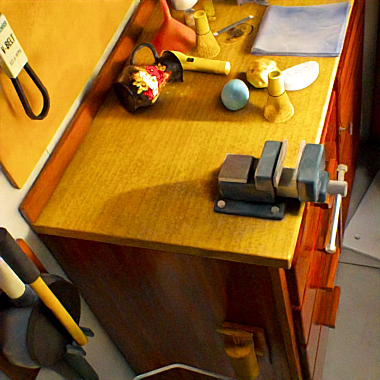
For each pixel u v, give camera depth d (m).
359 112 2.023
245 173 1.025
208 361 1.475
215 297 1.177
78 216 1.141
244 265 1.039
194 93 1.310
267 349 1.276
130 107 1.278
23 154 1.099
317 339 1.488
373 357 1.758
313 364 1.450
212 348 1.398
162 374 1.666
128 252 1.133
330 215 1.358
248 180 1.027
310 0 1.441
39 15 1.108
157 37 1.425
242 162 1.044
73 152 1.253
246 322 1.226
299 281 1.113
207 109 1.266
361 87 1.968
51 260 1.250
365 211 2.081
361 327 1.823
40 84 1.072
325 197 1.003
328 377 1.746
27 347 1.070
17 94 1.029
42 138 1.150
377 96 2.093
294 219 1.027
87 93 1.307
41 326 1.077
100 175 1.202
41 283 1.004
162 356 1.548
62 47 1.186
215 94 1.292
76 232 1.126
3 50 0.967
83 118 1.277
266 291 1.091
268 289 1.083
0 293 1.074
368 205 2.095
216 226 1.053
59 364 1.330
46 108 1.098
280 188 1.019
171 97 1.318
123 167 1.204
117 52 1.395
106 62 1.369
